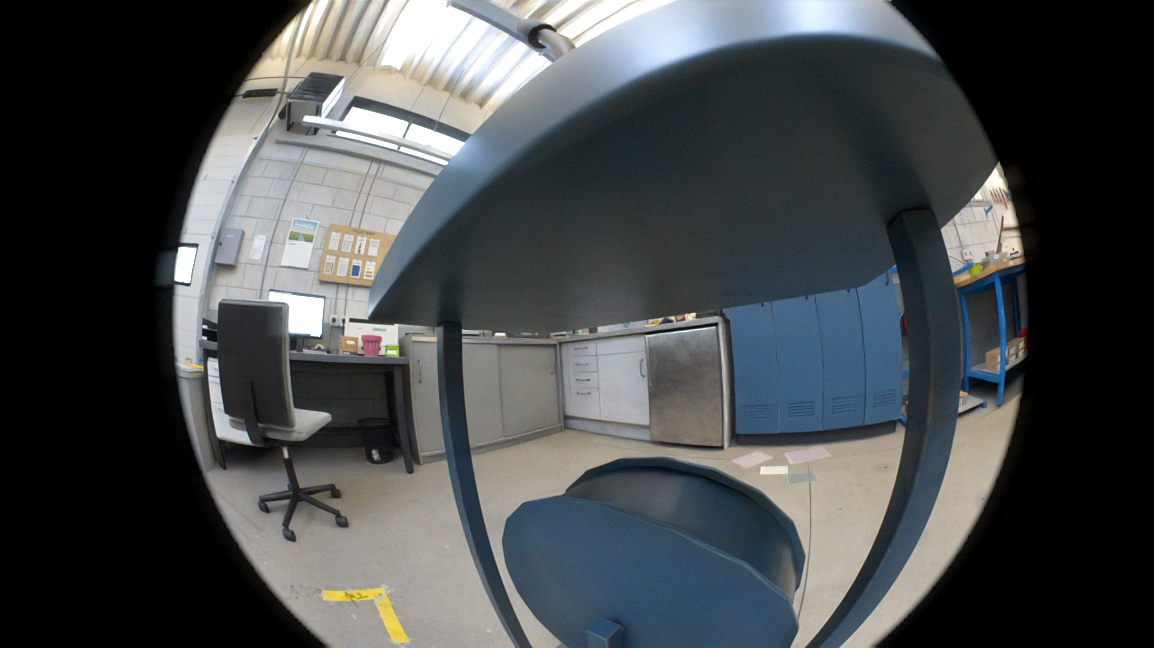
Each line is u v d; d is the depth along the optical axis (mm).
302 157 960
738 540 134
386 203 1779
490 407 1855
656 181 66
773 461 1164
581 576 169
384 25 791
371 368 1136
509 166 58
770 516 169
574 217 84
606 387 2183
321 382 1217
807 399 1253
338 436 1233
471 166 71
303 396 1056
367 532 512
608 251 115
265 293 834
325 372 1262
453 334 273
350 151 1362
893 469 539
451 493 1043
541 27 120
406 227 122
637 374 2004
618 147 52
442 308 202
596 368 2267
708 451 1545
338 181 1351
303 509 387
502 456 1677
